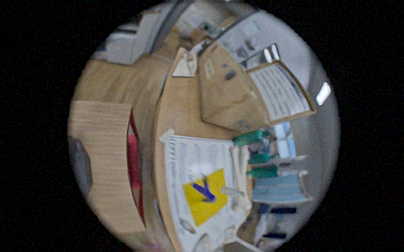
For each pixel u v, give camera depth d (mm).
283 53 775
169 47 1405
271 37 559
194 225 173
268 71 459
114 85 569
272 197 1031
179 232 134
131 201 154
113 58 421
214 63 315
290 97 349
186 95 311
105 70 421
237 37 808
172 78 284
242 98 199
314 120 1649
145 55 921
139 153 713
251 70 564
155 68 1048
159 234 436
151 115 904
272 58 2139
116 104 198
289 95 353
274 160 3285
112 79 536
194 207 202
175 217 154
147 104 889
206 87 337
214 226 214
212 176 287
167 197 169
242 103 215
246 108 241
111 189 121
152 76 993
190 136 276
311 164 1567
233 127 428
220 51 289
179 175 213
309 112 247
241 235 1321
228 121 343
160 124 217
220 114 278
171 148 221
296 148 2383
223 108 249
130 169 509
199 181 247
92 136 115
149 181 691
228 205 301
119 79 616
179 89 295
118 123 199
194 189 226
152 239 336
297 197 580
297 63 792
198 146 286
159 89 1046
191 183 227
